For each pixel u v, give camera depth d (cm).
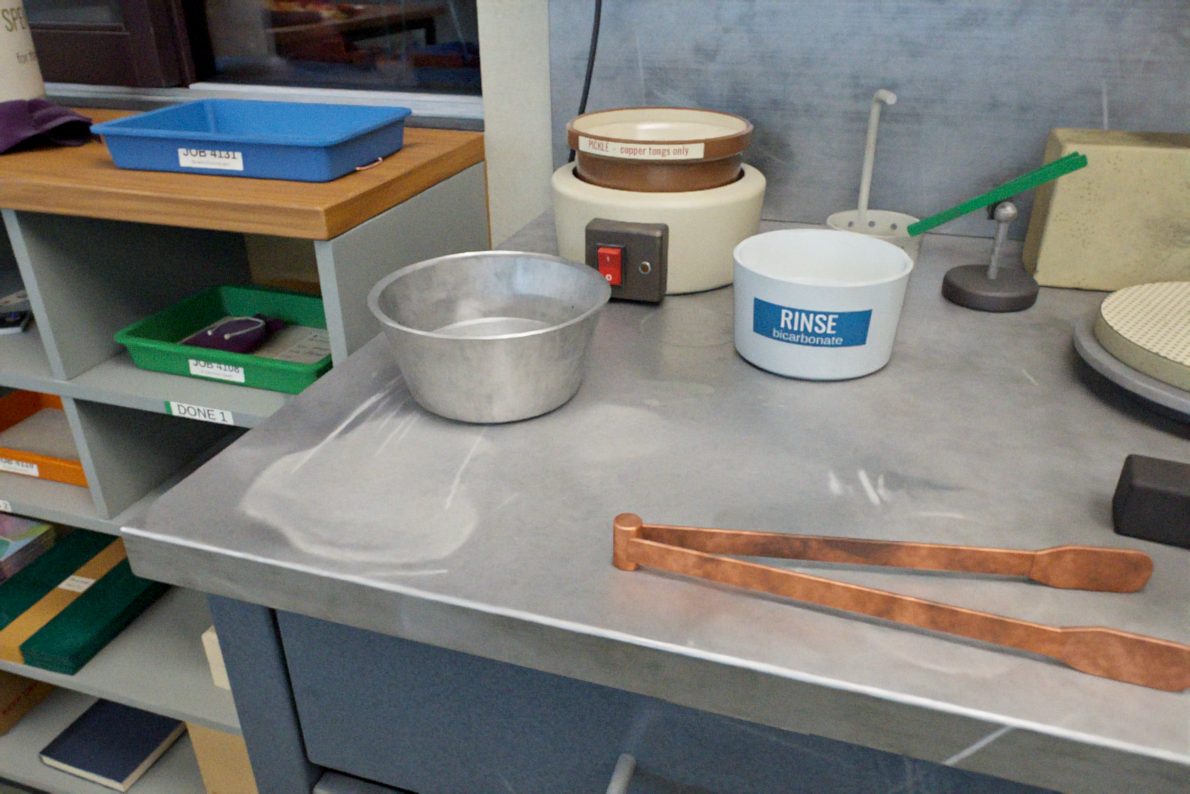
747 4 79.4
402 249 80.9
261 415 80.9
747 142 68.5
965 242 81.0
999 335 62.3
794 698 34.4
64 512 96.3
